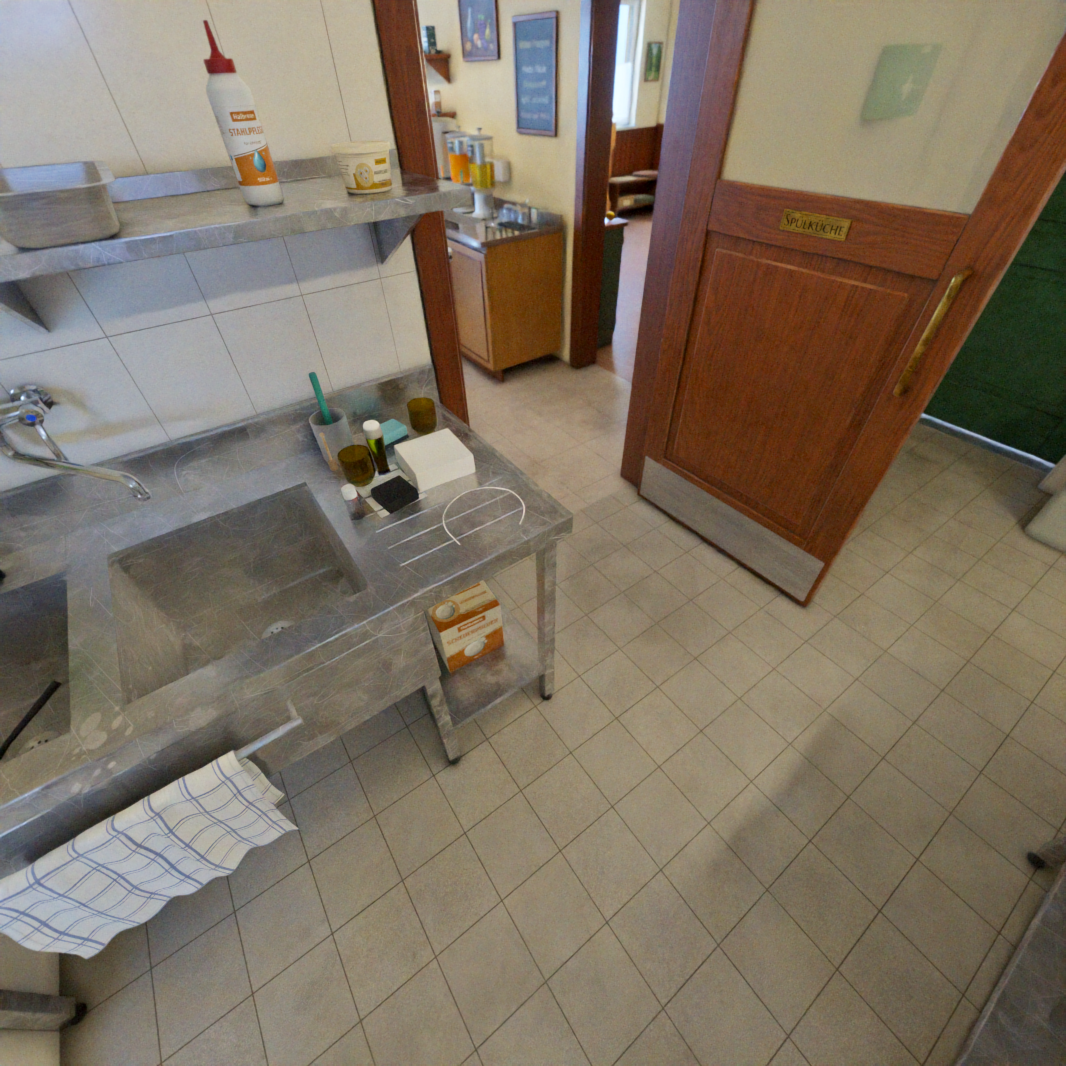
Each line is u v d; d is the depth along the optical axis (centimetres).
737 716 169.4
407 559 106.4
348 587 140.5
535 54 276.7
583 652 189.2
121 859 81.4
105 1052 114.5
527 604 206.6
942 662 182.6
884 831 143.4
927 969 121.6
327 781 157.0
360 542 110.6
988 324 264.9
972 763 156.5
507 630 170.2
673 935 127.4
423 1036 115.2
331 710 102.6
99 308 98.5
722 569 218.3
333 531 119.2
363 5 96.4
